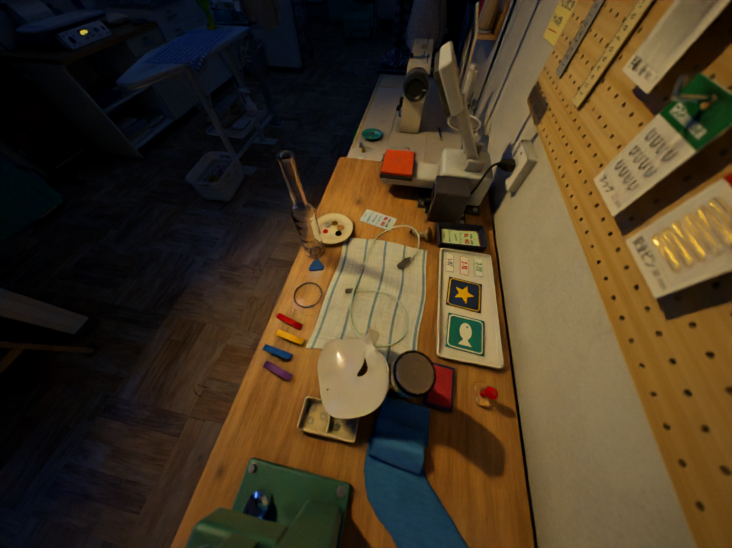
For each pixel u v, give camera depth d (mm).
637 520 218
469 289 519
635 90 273
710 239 167
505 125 684
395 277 541
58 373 1244
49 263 1626
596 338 289
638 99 267
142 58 1402
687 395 186
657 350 210
